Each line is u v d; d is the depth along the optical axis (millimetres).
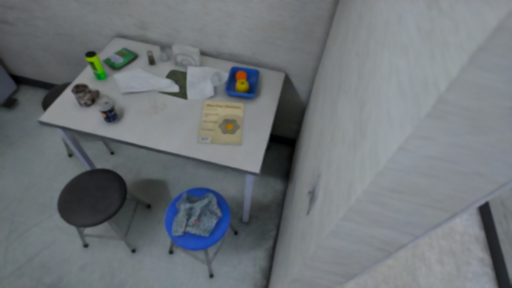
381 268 1832
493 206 2015
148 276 1700
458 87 229
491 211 2023
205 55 1813
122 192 1518
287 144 2334
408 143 291
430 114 256
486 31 198
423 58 288
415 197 364
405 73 326
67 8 1767
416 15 334
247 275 1746
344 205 450
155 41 1815
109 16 1744
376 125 386
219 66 1738
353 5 858
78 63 2141
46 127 2262
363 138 432
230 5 1514
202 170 2147
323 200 625
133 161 2145
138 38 1827
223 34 1663
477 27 209
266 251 1838
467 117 250
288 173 2161
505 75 213
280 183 2134
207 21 1620
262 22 1549
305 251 700
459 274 1849
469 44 214
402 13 386
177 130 1431
